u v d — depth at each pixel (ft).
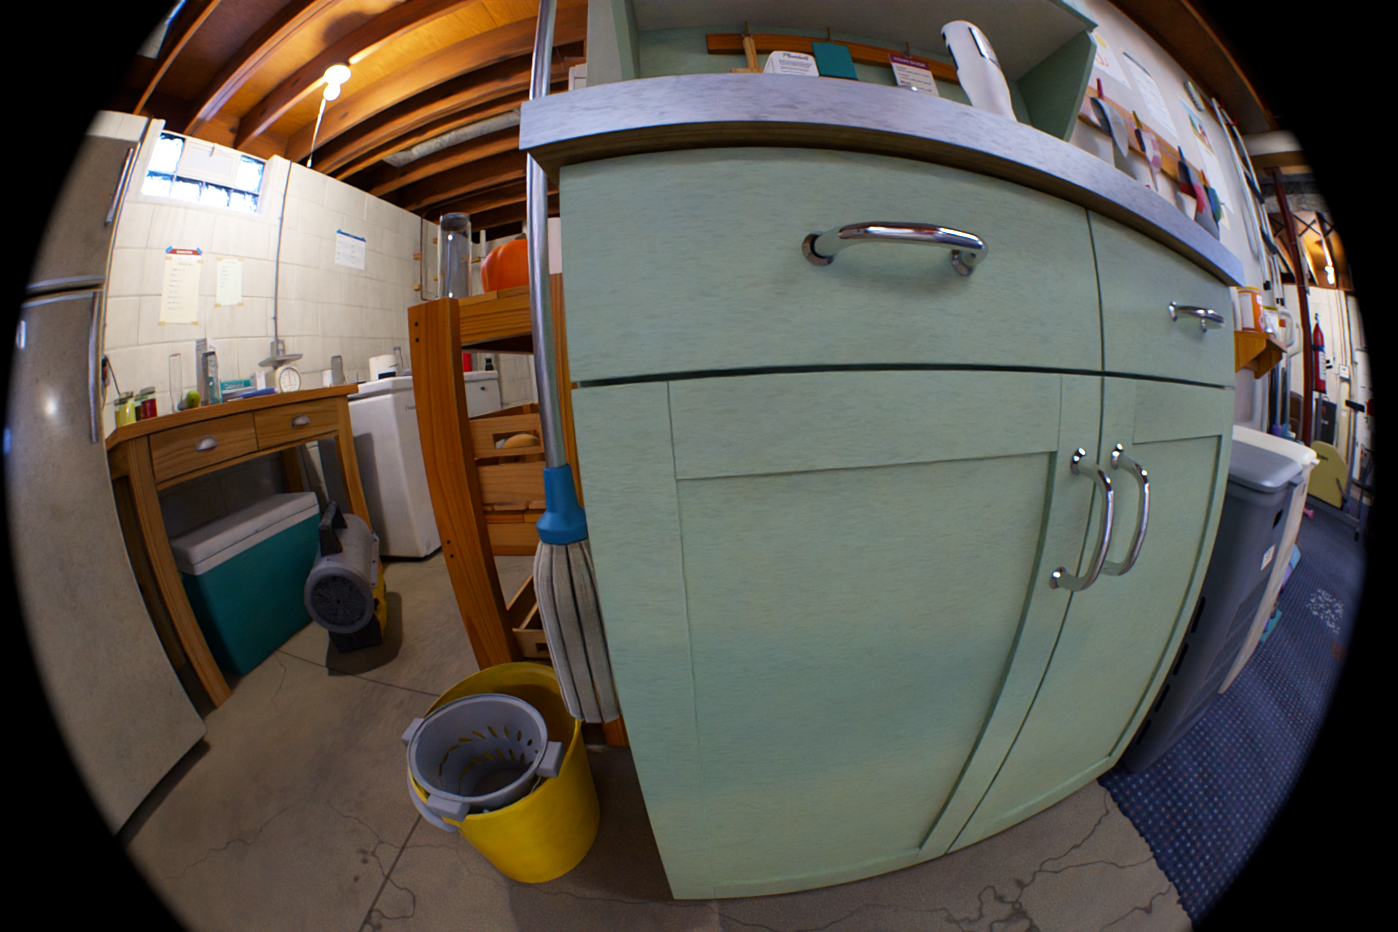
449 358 1.992
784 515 0.823
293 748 1.834
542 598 1.424
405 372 6.114
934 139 0.549
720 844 1.095
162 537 1.621
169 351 2.340
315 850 1.084
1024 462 0.787
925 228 0.535
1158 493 0.791
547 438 1.394
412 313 1.939
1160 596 0.877
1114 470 0.756
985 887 1.006
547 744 1.528
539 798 1.361
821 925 1.118
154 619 1.739
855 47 1.428
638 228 0.688
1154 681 0.956
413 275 8.412
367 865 1.175
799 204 0.670
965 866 1.192
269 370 4.428
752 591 0.860
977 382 0.729
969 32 0.561
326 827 1.303
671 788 0.981
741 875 1.163
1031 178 0.597
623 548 0.817
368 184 6.355
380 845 1.360
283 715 2.130
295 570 3.624
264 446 3.120
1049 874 0.863
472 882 1.322
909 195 0.654
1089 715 0.996
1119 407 0.720
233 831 0.773
